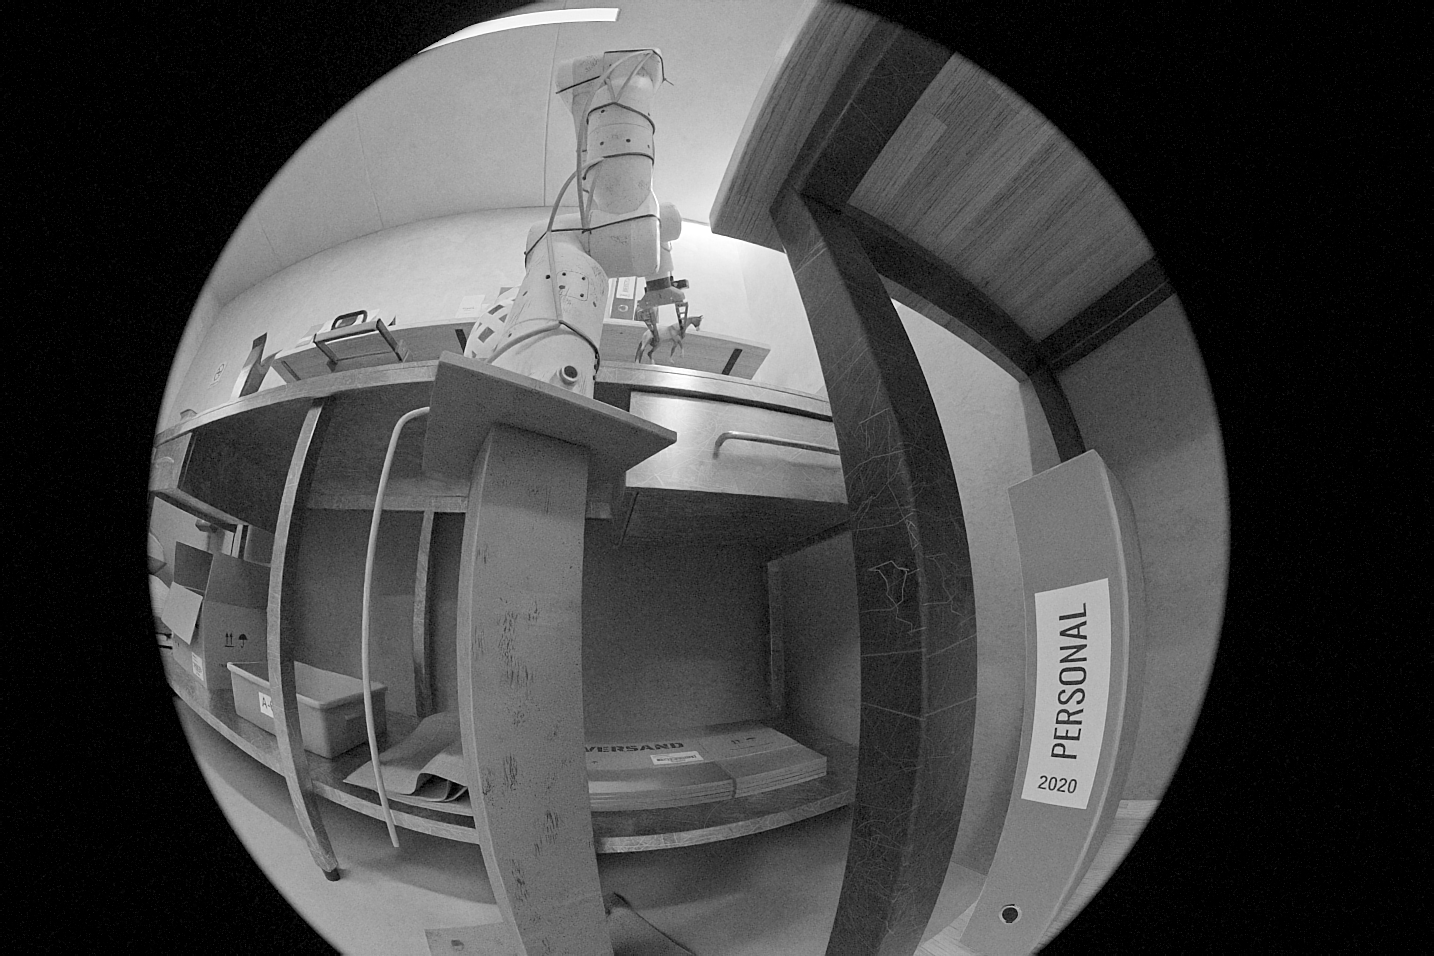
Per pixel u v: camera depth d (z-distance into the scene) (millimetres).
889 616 124
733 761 603
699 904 405
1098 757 70
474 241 1280
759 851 573
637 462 376
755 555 1226
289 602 307
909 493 118
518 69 501
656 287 769
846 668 836
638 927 329
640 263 427
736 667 1116
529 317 315
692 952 279
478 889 348
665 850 594
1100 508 100
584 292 350
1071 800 74
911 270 222
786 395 539
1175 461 119
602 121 277
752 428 519
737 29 405
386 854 326
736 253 1665
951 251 215
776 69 91
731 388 514
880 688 123
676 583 1136
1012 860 91
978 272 226
